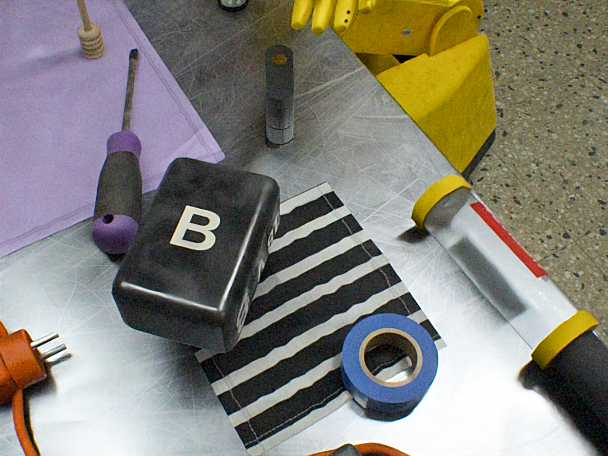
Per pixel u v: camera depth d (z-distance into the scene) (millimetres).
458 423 452
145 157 566
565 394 464
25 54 629
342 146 577
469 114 1468
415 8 1290
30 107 594
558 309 450
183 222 418
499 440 446
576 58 1945
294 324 486
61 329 483
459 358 477
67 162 562
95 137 577
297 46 641
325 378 466
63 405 453
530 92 1866
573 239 1611
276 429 447
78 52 631
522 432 449
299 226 532
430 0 1303
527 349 481
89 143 573
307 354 476
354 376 447
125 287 394
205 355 472
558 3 2075
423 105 1316
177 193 429
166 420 450
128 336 481
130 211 500
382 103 604
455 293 504
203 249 408
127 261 404
